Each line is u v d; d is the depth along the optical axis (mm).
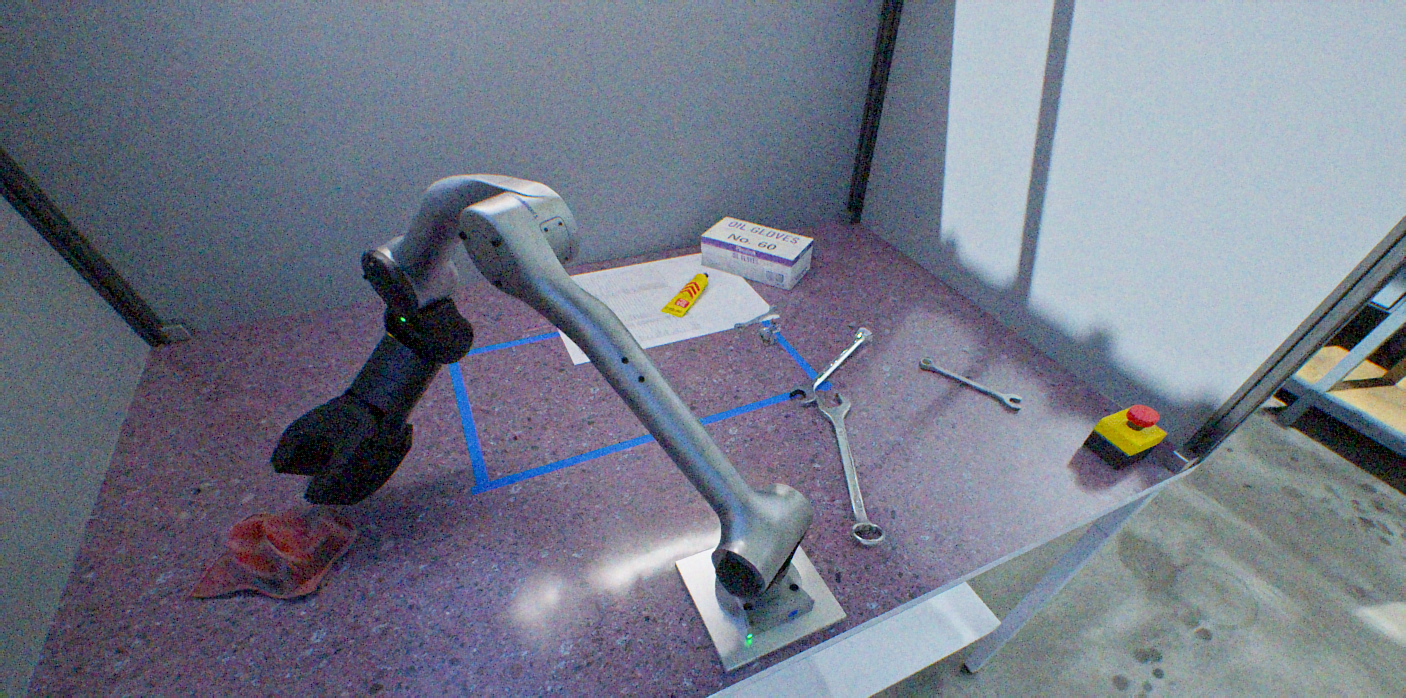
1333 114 586
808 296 1096
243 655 557
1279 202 648
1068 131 837
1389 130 556
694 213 1168
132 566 618
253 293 918
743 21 957
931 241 1159
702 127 1052
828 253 1229
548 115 927
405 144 869
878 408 871
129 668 543
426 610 600
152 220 800
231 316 928
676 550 669
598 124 969
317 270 936
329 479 585
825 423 841
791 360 947
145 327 868
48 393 665
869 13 1041
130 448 737
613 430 807
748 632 568
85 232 778
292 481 712
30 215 724
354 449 583
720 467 495
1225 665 1545
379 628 583
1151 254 789
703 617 596
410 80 818
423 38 792
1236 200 683
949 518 725
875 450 806
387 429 615
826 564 666
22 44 644
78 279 781
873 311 1070
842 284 1136
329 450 630
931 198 1121
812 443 809
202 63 716
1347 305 604
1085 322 911
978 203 1023
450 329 604
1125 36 731
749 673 570
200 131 759
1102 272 860
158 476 707
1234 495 1998
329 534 623
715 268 1148
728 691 570
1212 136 684
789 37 1008
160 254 831
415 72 814
